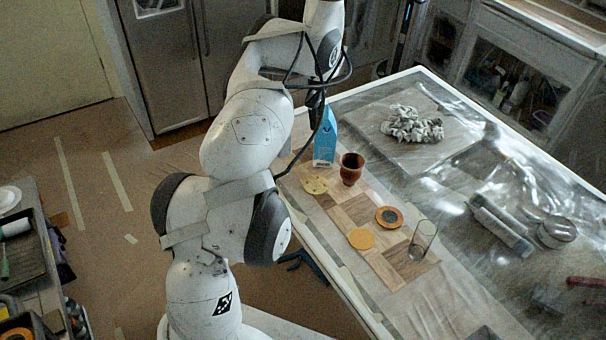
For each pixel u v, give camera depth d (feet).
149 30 7.811
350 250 4.431
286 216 1.935
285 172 2.116
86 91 10.464
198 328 1.993
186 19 8.071
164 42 8.134
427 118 5.960
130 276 7.409
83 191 8.737
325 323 6.942
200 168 9.317
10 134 9.885
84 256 7.649
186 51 8.525
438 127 5.578
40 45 9.174
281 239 1.893
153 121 9.214
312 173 5.191
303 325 6.906
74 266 7.496
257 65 2.517
